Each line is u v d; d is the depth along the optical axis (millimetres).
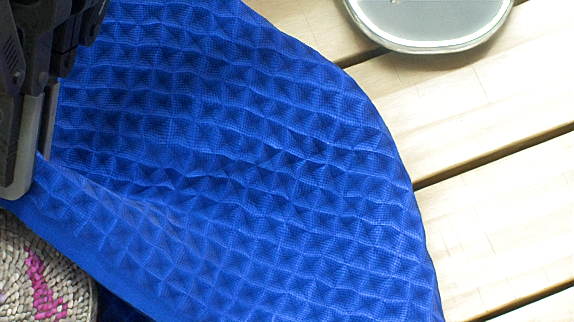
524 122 546
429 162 540
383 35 544
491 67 553
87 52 520
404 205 519
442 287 525
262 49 517
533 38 557
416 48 544
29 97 455
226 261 509
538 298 537
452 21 547
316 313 507
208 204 516
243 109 512
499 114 547
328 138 518
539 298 538
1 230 488
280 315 506
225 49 515
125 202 493
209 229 513
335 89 520
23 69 436
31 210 476
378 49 558
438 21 547
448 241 531
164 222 502
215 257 508
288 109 515
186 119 508
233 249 513
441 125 545
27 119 458
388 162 521
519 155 542
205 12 519
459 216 534
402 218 517
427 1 550
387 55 554
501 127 545
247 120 512
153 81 513
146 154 507
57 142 505
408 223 517
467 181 538
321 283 513
